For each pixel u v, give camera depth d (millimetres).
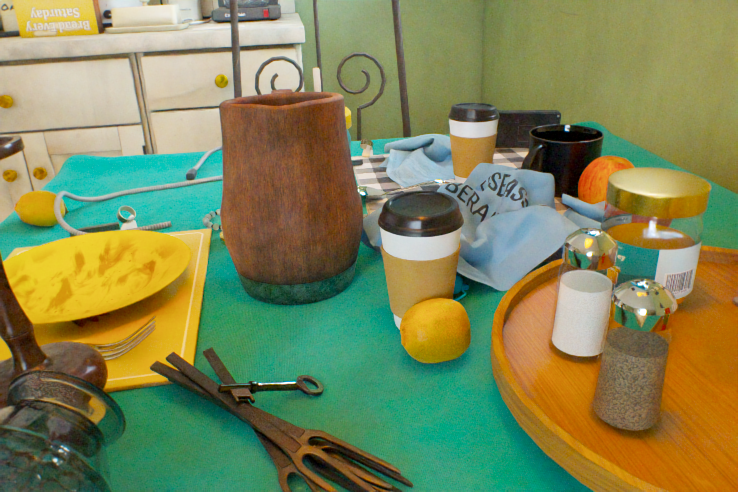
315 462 368
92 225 757
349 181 538
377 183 863
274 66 1506
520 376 398
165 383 450
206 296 575
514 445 380
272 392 439
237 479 363
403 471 364
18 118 1472
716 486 307
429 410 414
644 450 332
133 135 1526
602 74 1349
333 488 342
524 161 756
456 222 461
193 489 356
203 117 1532
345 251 547
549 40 1608
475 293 562
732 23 932
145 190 867
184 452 385
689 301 476
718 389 377
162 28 1507
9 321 357
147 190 868
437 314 445
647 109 1187
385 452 379
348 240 544
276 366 468
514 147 1006
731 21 934
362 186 813
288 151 491
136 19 1507
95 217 783
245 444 390
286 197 502
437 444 384
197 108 1541
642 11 1171
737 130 945
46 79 1446
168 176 936
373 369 460
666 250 436
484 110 772
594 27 1364
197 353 488
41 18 1513
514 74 1887
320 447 375
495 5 1999
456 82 2211
